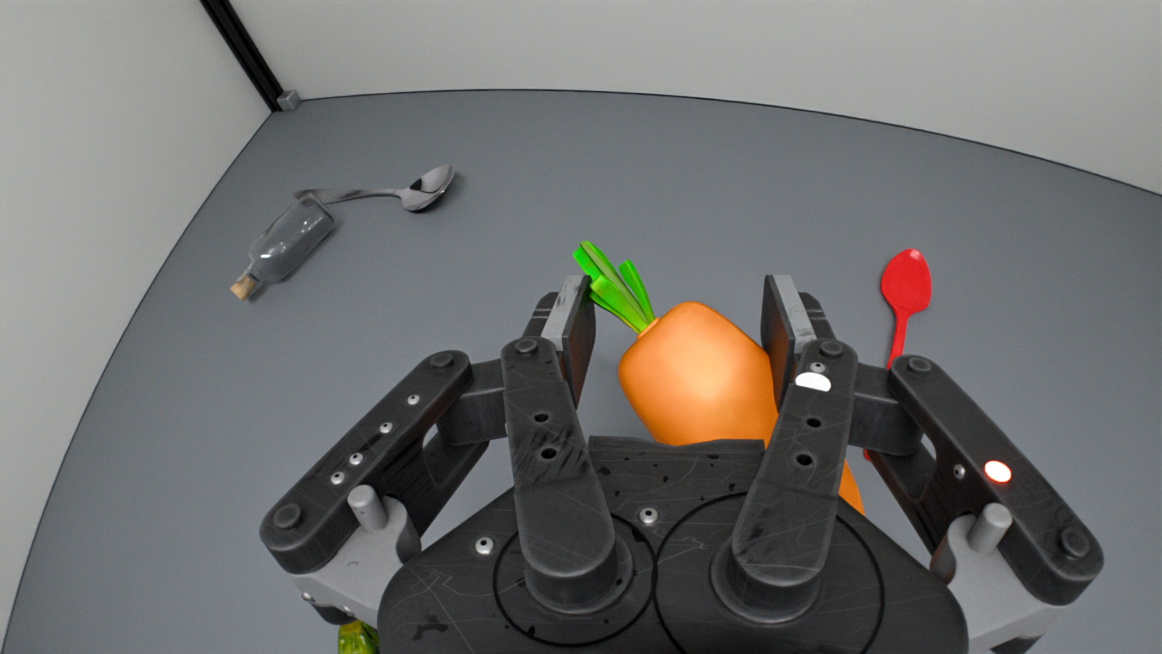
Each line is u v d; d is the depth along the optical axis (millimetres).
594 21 385
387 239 391
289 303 373
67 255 320
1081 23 250
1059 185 346
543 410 88
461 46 431
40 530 298
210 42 414
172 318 387
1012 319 295
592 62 422
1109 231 318
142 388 355
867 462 268
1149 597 195
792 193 366
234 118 474
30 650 246
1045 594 56
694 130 409
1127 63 254
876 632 54
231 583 271
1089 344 278
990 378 279
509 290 352
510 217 384
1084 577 51
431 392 103
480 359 328
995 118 349
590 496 68
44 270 300
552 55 423
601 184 390
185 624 258
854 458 270
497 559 69
